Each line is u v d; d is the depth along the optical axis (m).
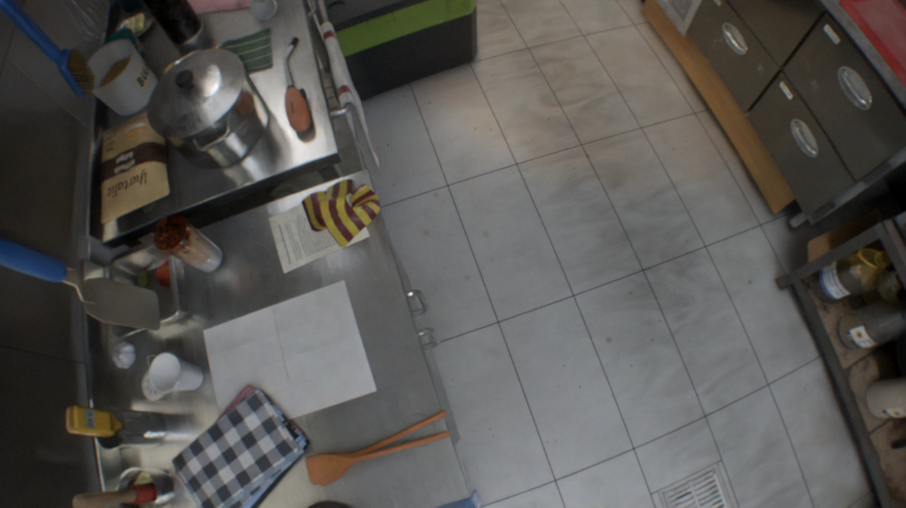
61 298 0.740
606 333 1.647
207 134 0.818
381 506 0.702
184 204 0.904
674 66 2.037
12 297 0.616
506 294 1.714
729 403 1.534
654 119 1.939
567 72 2.041
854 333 1.354
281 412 0.758
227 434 0.724
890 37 0.995
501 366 1.630
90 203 0.872
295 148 0.931
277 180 0.935
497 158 1.903
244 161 0.929
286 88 0.988
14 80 0.706
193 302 0.832
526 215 1.813
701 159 1.864
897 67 0.958
